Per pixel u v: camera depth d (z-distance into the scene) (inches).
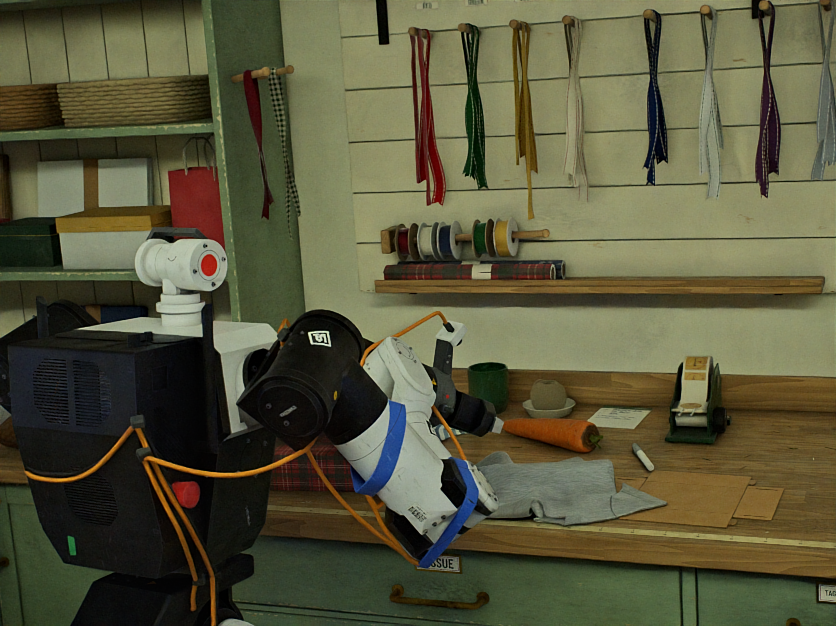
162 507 61.04
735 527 79.82
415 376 72.21
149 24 115.23
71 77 119.03
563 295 108.10
